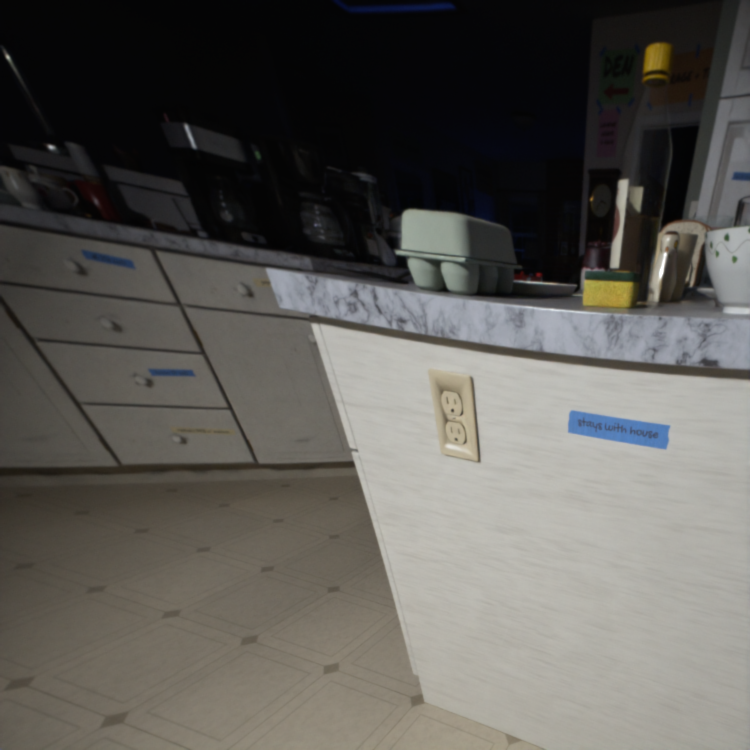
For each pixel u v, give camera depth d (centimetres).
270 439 212.2
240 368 194.7
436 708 113.0
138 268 171.8
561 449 57.7
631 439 53.3
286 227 194.8
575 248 955.8
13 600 142.3
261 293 184.9
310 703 113.3
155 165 592.1
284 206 191.5
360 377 64.1
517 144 831.9
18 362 175.4
